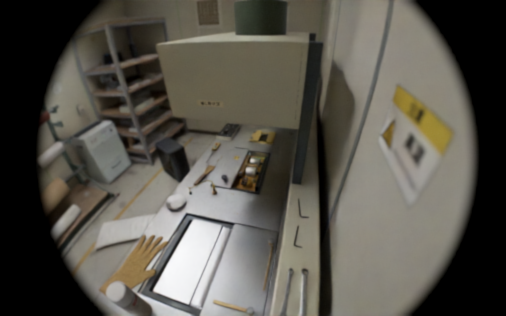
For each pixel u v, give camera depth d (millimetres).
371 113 435
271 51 520
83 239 1661
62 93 1829
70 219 1649
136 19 1924
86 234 1711
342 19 913
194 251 780
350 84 666
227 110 657
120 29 2425
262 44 514
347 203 537
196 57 575
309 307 443
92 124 2196
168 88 660
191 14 2290
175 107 699
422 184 219
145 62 2207
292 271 521
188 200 1010
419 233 209
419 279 186
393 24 330
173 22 2390
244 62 553
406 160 264
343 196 590
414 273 199
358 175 478
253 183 1112
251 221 903
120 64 1982
